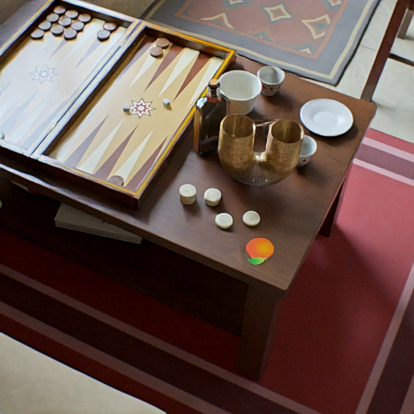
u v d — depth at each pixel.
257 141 1.696
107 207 1.558
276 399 1.751
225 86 1.751
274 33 2.629
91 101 1.747
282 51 2.567
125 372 1.782
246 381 1.779
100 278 1.951
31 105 1.732
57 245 1.843
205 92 1.743
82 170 1.577
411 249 2.048
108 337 1.841
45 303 1.896
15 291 1.915
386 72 2.529
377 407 1.745
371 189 2.182
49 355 1.802
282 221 1.552
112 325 1.863
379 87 2.479
